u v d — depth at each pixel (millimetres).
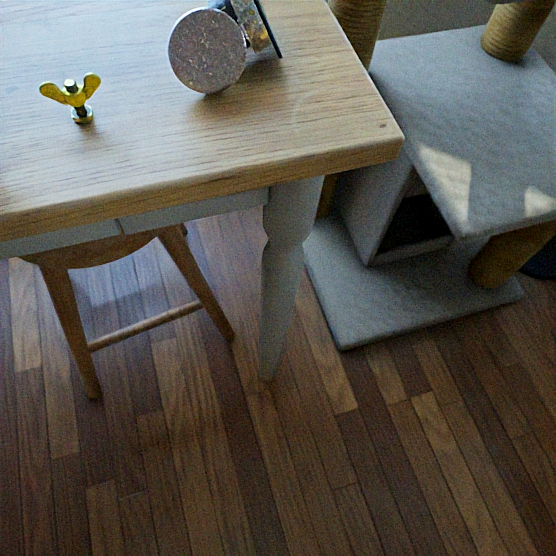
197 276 816
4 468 888
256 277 1117
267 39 340
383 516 889
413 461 940
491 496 918
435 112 802
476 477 933
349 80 365
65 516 857
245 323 1060
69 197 296
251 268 1128
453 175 736
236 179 321
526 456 958
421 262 1121
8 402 946
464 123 794
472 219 699
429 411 990
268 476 910
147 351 1014
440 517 895
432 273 1108
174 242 727
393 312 1053
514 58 873
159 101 341
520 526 896
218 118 336
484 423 985
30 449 907
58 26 374
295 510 885
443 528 886
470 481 929
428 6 1106
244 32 327
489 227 696
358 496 903
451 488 920
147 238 639
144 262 1118
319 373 1015
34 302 1052
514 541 883
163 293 1082
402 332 1050
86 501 871
